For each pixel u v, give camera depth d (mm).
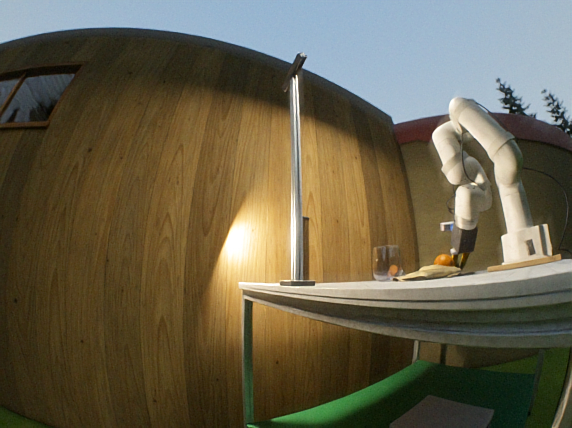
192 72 1009
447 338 140
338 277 1142
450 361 1184
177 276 801
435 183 1551
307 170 1201
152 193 816
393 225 1462
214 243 897
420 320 172
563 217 842
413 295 174
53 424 335
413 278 399
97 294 633
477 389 550
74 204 643
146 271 748
